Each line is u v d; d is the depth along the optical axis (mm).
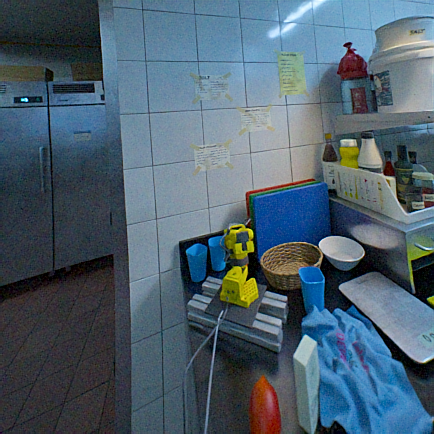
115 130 821
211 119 947
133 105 847
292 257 844
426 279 733
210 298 658
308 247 846
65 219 2267
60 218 2254
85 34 2880
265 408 402
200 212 912
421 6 1455
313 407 423
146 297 831
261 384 428
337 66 1194
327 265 818
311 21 1151
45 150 2239
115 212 808
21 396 1373
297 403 455
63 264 2248
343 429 421
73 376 1433
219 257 825
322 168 1128
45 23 2532
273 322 570
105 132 2421
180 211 885
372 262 797
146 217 843
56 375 1451
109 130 814
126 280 810
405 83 851
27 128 2202
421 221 735
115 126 821
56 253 2234
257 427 392
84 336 1668
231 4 1004
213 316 598
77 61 3050
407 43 870
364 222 816
